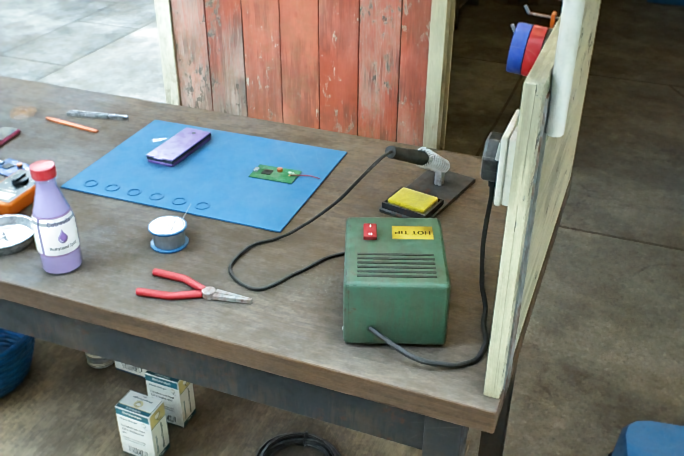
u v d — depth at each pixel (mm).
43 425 1460
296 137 1434
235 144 1400
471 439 1868
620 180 2975
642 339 2185
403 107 2681
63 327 1117
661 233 2656
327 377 917
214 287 1041
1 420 1469
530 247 860
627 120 3447
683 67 4018
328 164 1337
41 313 1119
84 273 1065
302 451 1412
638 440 1277
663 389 2016
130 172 1307
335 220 1188
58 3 4902
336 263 1091
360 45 2629
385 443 1429
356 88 2710
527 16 4742
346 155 1373
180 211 1203
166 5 2807
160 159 1319
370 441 1433
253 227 1169
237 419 1477
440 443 945
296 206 1216
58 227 1025
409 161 1144
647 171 3039
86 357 1590
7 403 1507
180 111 1530
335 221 1185
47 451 1407
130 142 1404
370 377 897
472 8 4874
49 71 3901
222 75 2881
